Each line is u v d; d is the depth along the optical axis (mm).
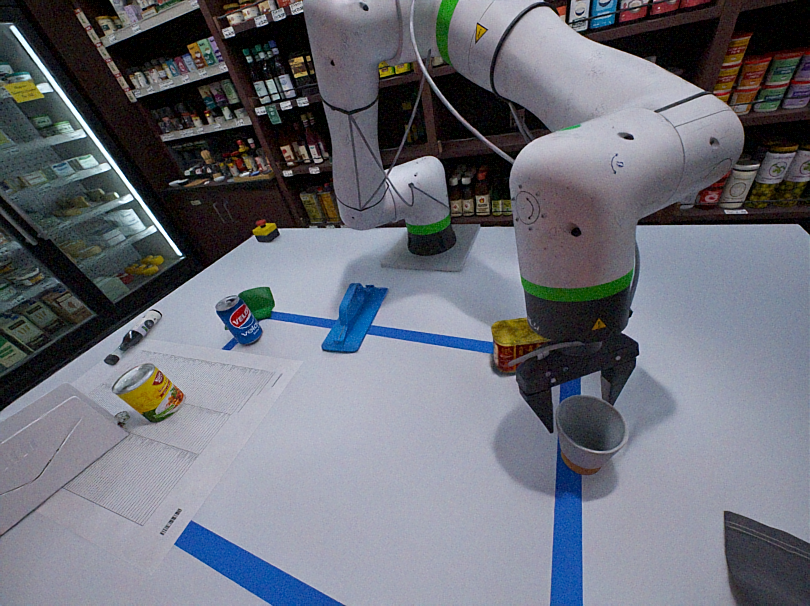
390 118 1773
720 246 749
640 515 390
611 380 395
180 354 829
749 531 356
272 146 1710
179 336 897
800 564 330
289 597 394
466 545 400
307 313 863
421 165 831
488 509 426
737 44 960
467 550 396
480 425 520
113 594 433
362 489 477
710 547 356
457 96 1598
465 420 532
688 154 265
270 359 745
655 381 521
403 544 414
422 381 612
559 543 384
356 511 455
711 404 475
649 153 251
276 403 639
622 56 323
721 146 278
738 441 431
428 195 835
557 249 275
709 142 271
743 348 536
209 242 2363
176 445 605
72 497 562
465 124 366
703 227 820
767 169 1118
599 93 321
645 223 1466
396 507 449
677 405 484
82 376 837
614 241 264
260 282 1055
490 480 453
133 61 1940
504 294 765
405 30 460
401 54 490
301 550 431
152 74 1835
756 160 1174
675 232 826
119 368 833
